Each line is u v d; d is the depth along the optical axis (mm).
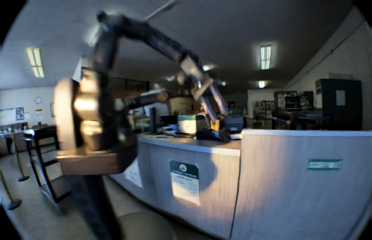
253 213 569
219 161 674
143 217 828
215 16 1934
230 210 662
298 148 433
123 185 1479
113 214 626
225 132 705
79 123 456
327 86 1388
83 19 1308
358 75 922
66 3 780
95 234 429
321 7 862
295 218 426
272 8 1421
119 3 1284
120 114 678
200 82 446
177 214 939
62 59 2259
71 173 308
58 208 769
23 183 890
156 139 941
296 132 432
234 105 15839
